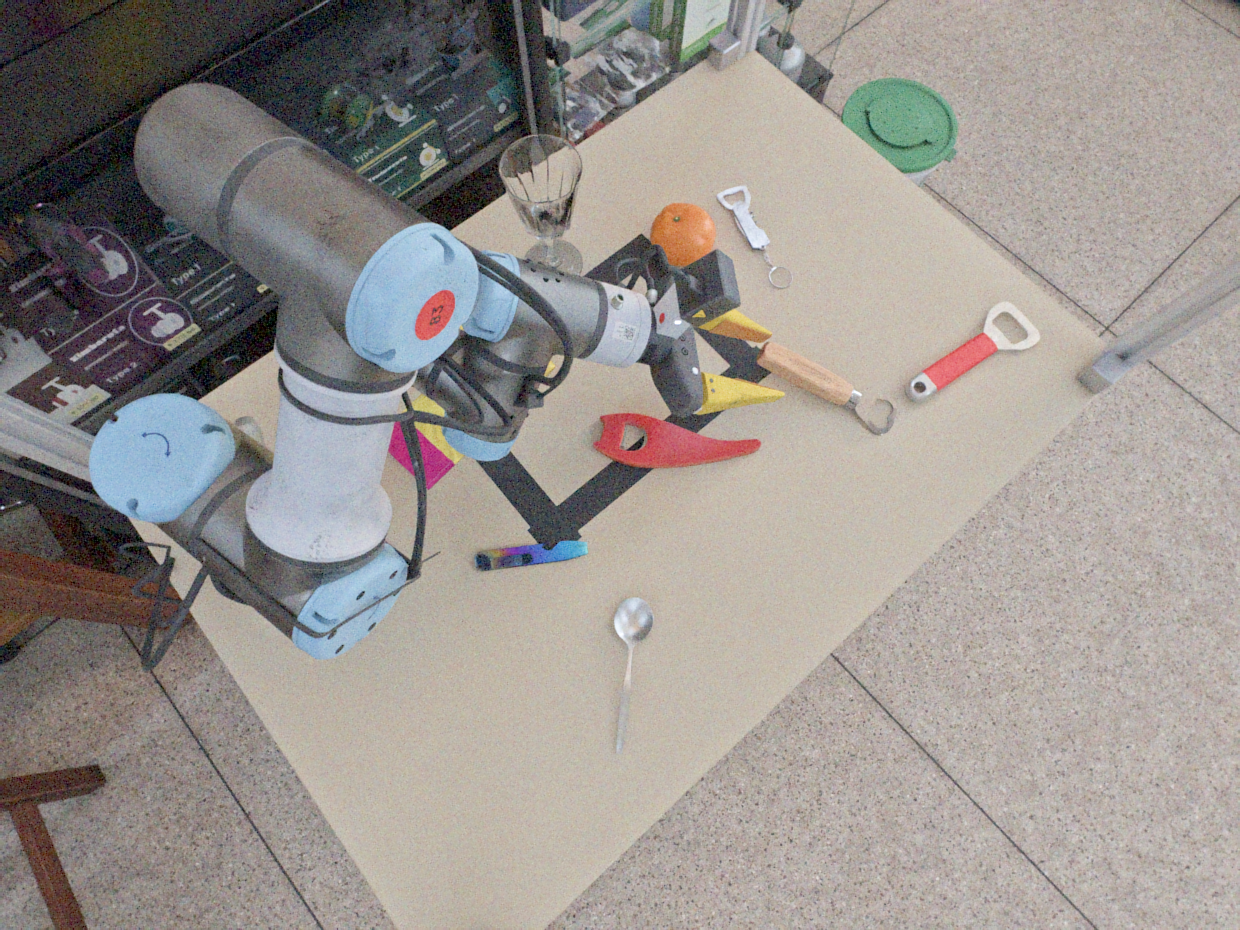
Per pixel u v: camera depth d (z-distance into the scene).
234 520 0.452
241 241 0.324
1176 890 1.188
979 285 0.738
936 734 1.264
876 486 0.667
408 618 0.626
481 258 0.375
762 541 0.650
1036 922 1.172
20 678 1.288
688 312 0.505
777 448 0.679
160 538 0.648
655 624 0.625
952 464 0.674
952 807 1.227
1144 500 1.405
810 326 0.721
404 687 0.607
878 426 0.687
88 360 0.843
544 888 0.559
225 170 0.318
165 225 0.855
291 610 0.440
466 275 0.338
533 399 0.516
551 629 0.624
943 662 1.304
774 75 0.828
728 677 0.611
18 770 1.239
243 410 0.689
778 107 0.812
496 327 0.476
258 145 0.322
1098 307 1.546
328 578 0.435
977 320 0.724
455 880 0.561
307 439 0.376
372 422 0.375
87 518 0.984
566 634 0.622
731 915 1.173
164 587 0.604
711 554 0.646
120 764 1.243
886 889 1.186
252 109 0.341
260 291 0.946
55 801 1.223
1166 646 1.315
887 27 1.805
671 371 0.556
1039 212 1.625
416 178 0.998
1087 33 1.801
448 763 0.588
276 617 0.449
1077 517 1.394
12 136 0.587
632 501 0.661
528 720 0.599
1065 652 1.311
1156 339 0.642
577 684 0.609
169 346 0.913
